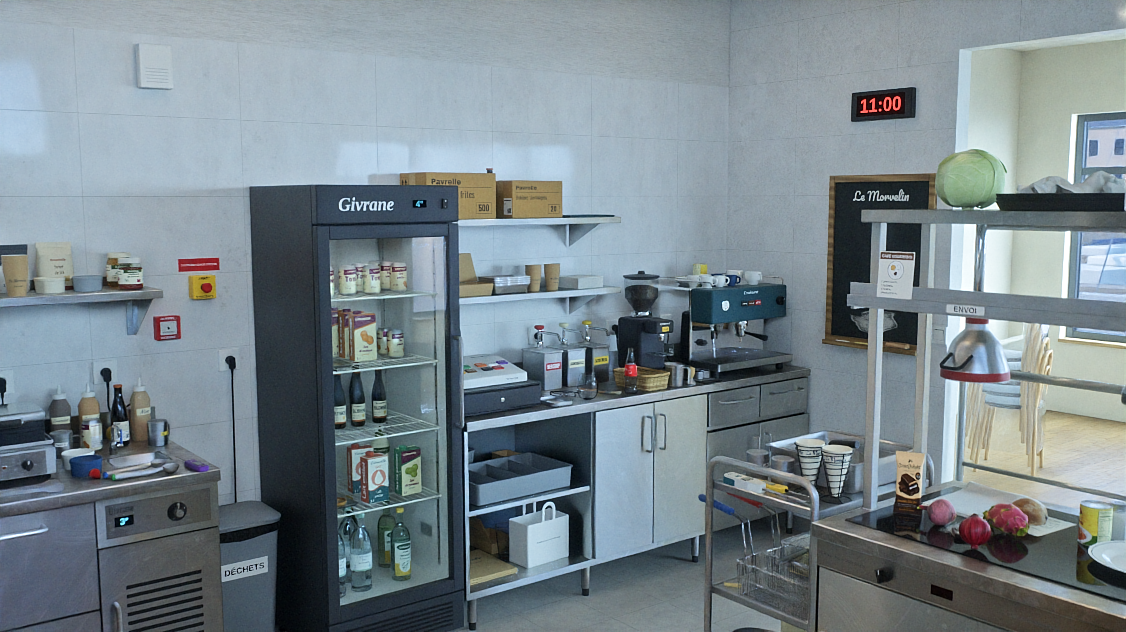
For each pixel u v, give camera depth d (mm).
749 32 5608
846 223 5186
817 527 2835
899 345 4931
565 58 5047
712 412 4999
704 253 5757
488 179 4534
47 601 3160
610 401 4588
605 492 4620
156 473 3376
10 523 3077
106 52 3768
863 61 5053
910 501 2890
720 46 5689
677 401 4846
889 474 3213
